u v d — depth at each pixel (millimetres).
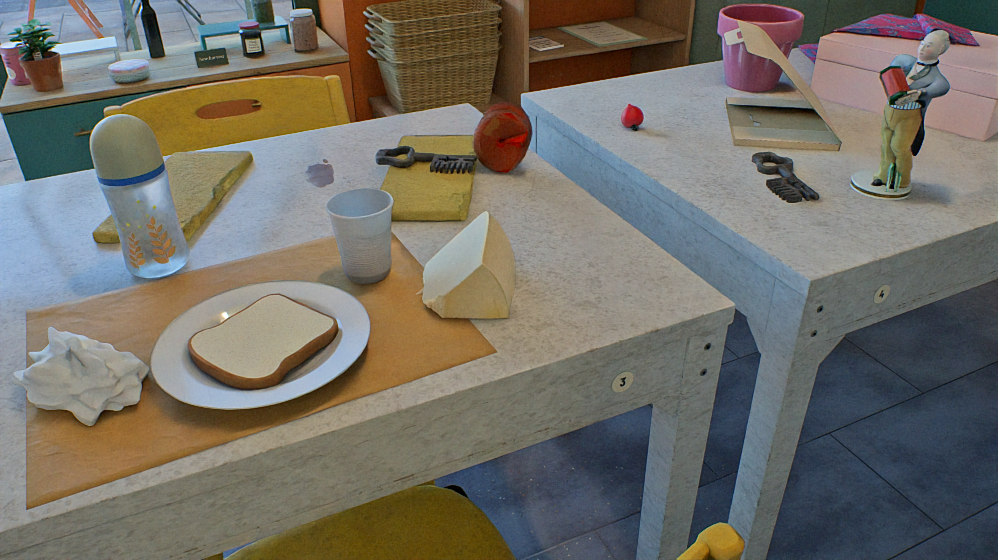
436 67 2483
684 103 1292
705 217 953
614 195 1152
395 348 724
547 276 828
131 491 577
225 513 632
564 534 1455
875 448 1627
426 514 937
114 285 831
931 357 1887
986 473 1556
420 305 785
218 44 2737
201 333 712
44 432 633
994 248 954
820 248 868
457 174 1025
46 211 992
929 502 1496
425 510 942
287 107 1386
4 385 687
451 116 1260
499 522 1483
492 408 706
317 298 770
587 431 1694
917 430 1670
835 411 1729
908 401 1751
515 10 2520
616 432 1689
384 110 2623
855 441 1646
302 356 689
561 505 1516
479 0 2617
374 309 780
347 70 2606
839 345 1938
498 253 770
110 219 934
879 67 1206
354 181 1049
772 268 862
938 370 1843
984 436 1648
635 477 1575
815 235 894
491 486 1562
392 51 2417
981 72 1097
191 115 1336
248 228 938
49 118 2284
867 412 1723
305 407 654
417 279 828
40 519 555
